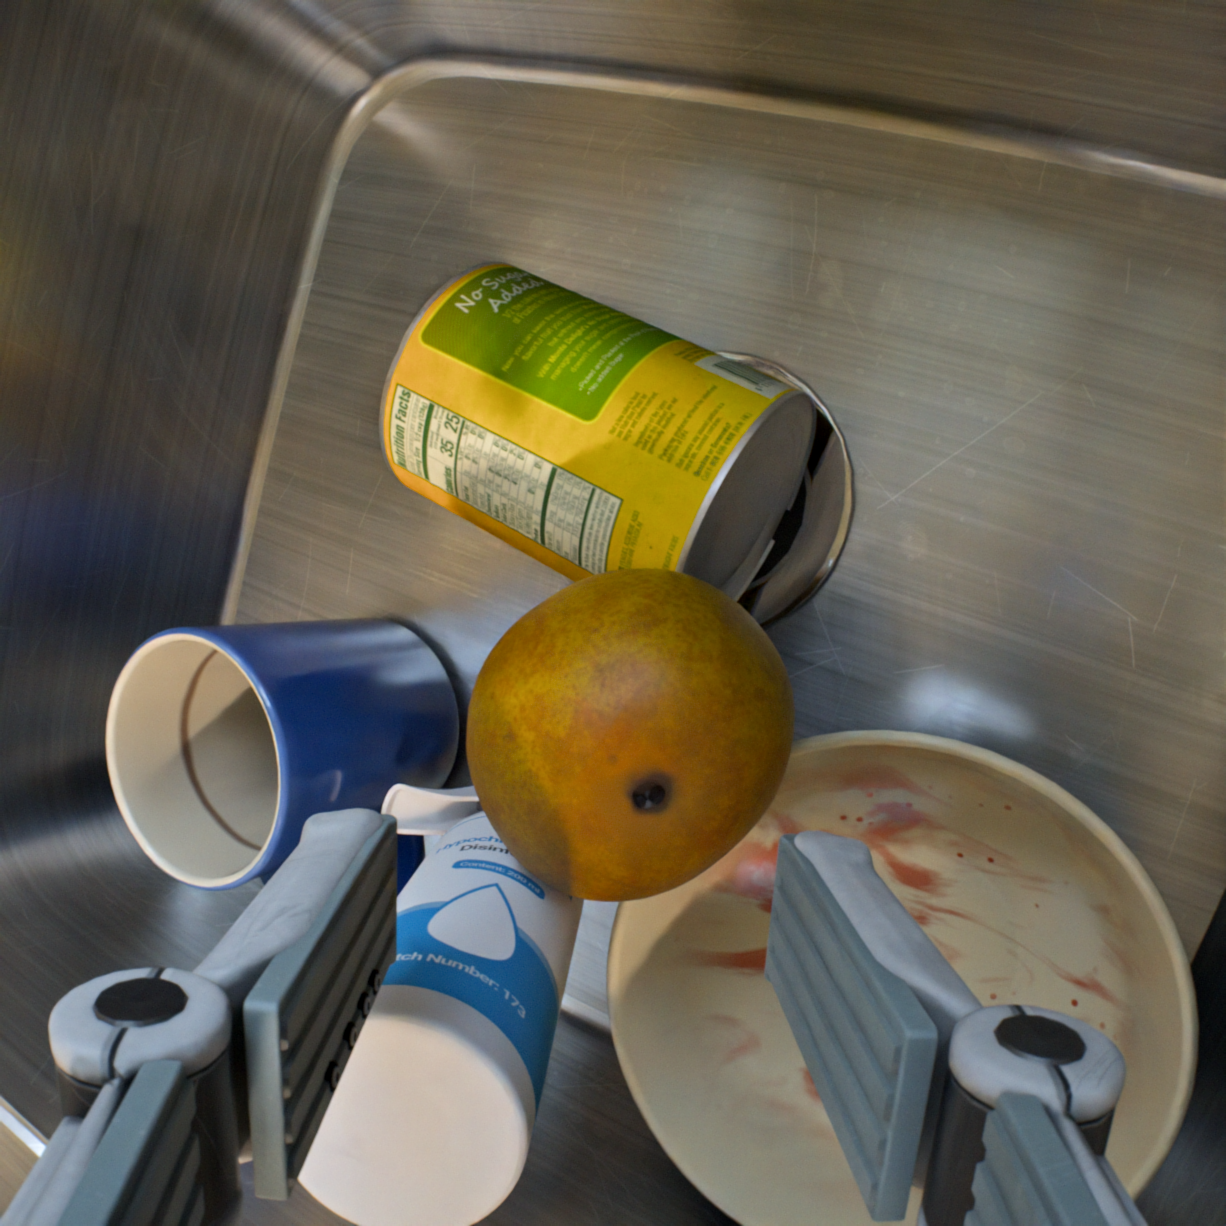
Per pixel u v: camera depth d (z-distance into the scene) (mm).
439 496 289
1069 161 263
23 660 329
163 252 324
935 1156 93
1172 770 262
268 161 347
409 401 272
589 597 208
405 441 279
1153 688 263
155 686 311
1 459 299
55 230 288
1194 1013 207
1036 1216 70
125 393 331
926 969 106
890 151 285
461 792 317
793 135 297
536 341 260
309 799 280
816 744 241
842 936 117
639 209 319
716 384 249
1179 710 260
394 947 148
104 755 370
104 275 308
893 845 290
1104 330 263
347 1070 155
